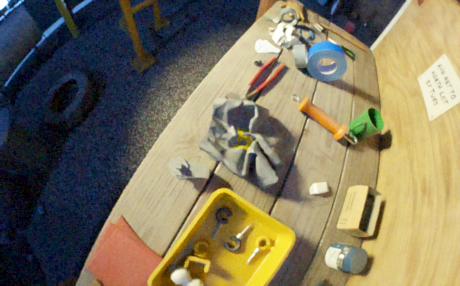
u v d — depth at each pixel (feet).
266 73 1.722
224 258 1.035
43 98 4.212
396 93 1.493
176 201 1.175
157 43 5.506
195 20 6.234
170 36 5.702
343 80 1.867
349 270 0.780
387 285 0.572
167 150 1.313
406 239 0.680
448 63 0.616
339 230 1.173
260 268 1.011
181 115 1.440
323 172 1.369
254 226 1.144
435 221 0.496
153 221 1.097
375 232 1.043
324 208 1.247
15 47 2.887
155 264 0.945
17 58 3.301
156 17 5.510
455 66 0.527
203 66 5.213
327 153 1.444
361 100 1.779
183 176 1.144
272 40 1.972
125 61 5.074
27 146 2.548
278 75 1.729
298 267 1.045
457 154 0.478
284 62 1.824
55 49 5.249
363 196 1.076
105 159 3.800
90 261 0.859
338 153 1.456
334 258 0.952
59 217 2.965
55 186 3.259
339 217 1.206
